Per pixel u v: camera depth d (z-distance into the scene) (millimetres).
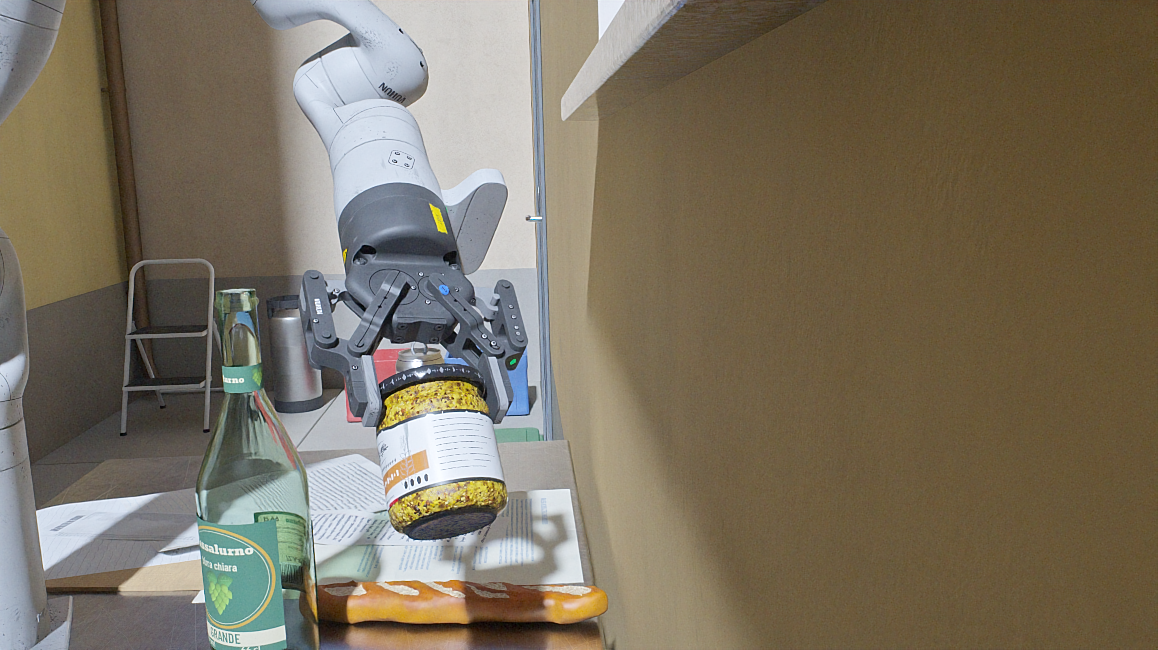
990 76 144
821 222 227
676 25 252
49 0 615
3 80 608
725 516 352
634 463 655
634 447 651
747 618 322
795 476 257
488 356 578
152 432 4398
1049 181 129
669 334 475
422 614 740
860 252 202
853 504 212
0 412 674
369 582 770
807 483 246
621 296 704
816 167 230
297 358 4641
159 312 5044
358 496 1038
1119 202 114
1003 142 141
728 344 337
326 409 4753
